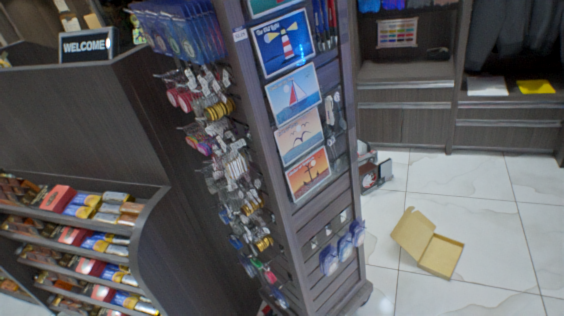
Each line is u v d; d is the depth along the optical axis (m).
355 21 2.127
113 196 1.095
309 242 1.063
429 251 1.767
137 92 0.877
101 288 1.337
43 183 1.292
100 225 1.029
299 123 0.835
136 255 0.911
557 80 2.061
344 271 1.307
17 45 1.365
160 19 0.673
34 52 1.425
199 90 0.687
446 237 1.779
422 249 1.734
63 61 1.002
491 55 2.284
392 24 2.306
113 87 0.841
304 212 0.989
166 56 0.968
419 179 2.235
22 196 1.139
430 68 2.184
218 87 0.679
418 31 2.279
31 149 1.173
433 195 2.093
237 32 0.625
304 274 1.085
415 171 2.308
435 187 2.148
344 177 1.075
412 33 2.298
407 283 1.643
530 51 1.932
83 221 1.060
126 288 1.177
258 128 0.740
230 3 0.597
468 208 1.959
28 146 1.167
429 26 2.238
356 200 1.156
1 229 1.346
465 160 2.309
